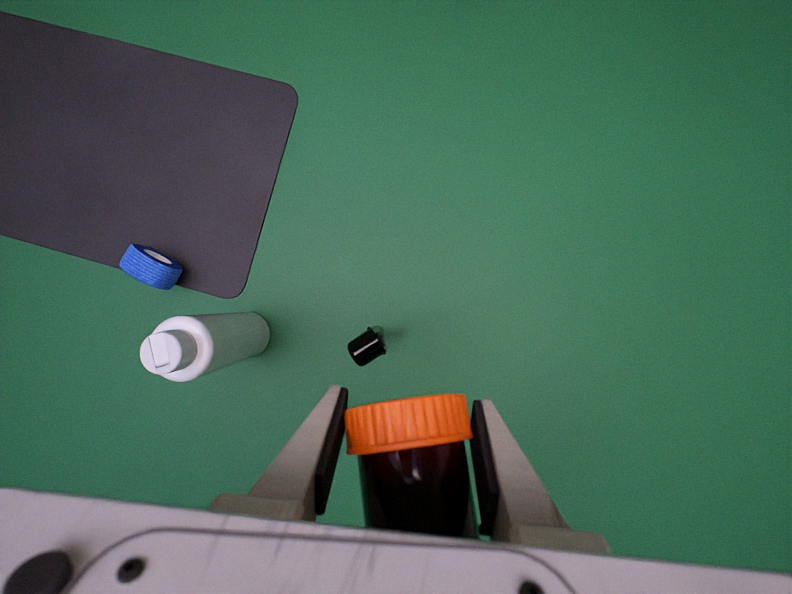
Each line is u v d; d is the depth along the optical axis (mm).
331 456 99
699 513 431
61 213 465
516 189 451
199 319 317
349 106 461
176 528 53
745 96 446
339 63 463
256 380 453
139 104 467
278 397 451
